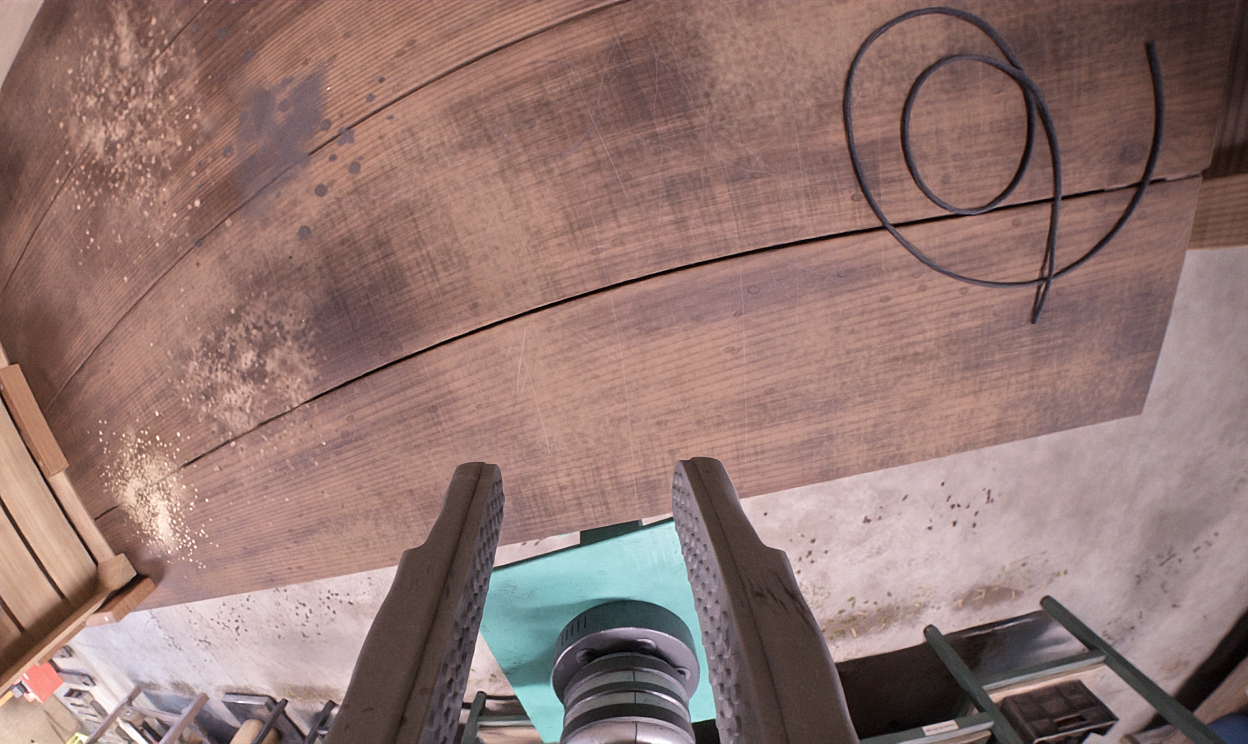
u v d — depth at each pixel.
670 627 0.426
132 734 4.122
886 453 0.206
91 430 0.390
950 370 0.167
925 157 0.120
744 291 0.194
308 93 0.189
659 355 0.228
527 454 0.283
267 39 0.172
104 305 0.304
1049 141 0.088
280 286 0.263
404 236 0.229
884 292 0.164
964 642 1.026
